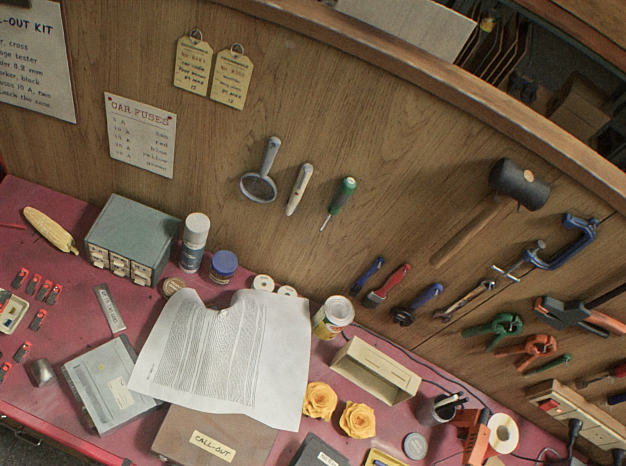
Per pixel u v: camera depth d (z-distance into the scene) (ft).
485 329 3.060
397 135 2.136
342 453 3.767
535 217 2.097
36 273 3.981
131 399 3.621
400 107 1.978
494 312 2.931
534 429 3.826
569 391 3.137
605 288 2.191
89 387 3.819
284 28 1.873
